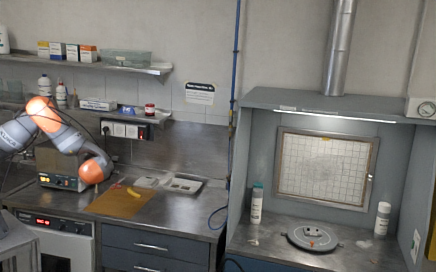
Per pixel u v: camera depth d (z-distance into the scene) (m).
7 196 2.509
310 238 2.220
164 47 2.630
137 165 2.909
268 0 2.383
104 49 2.750
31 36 2.874
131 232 2.282
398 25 2.239
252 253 2.101
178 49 2.608
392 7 2.225
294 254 2.112
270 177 2.496
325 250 2.127
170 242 2.228
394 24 2.243
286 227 2.382
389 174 2.300
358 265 2.055
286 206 2.518
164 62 2.657
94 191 2.620
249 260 2.116
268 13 2.402
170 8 2.553
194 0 2.500
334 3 2.179
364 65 2.335
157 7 2.575
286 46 2.422
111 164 2.033
